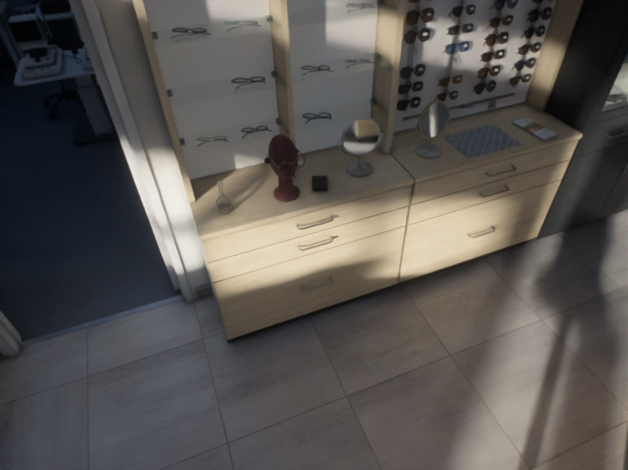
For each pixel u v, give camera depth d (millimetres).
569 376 2199
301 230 1973
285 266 2084
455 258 2586
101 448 1997
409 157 2161
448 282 2668
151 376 2255
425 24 2007
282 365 2283
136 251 2933
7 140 4053
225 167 2090
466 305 2538
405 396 2143
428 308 2529
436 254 2488
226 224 1827
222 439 2013
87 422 2087
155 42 1641
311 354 2327
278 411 2103
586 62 2169
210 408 2122
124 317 2535
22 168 3703
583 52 2170
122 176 3580
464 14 2048
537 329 2406
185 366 2293
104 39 1593
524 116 2433
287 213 1873
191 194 1914
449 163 2114
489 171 2201
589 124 2259
